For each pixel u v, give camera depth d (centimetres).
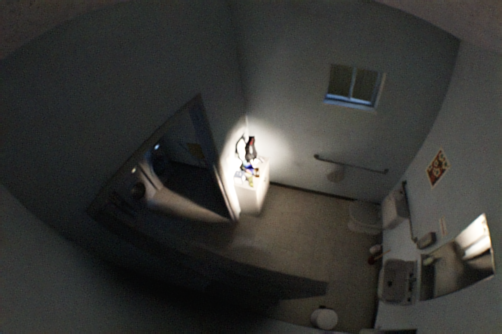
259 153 267.5
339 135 191.2
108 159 68.0
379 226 191.1
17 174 27.6
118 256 78.5
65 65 36.2
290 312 177.4
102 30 43.7
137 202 294.4
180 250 51.5
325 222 252.9
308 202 281.5
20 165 28.6
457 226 69.4
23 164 29.9
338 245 225.1
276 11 115.6
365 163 203.2
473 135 56.8
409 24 68.8
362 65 122.9
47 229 37.7
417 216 136.2
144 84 76.6
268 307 183.3
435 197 110.0
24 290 7.9
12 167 25.2
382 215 198.9
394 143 163.2
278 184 308.1
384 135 163.2
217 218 284.8
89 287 29.1
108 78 57.0
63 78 37.7
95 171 62.4
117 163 73.3
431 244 97.3
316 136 206.1
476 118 50.1
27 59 19.4
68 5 17.6
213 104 144.4
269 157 249.7
